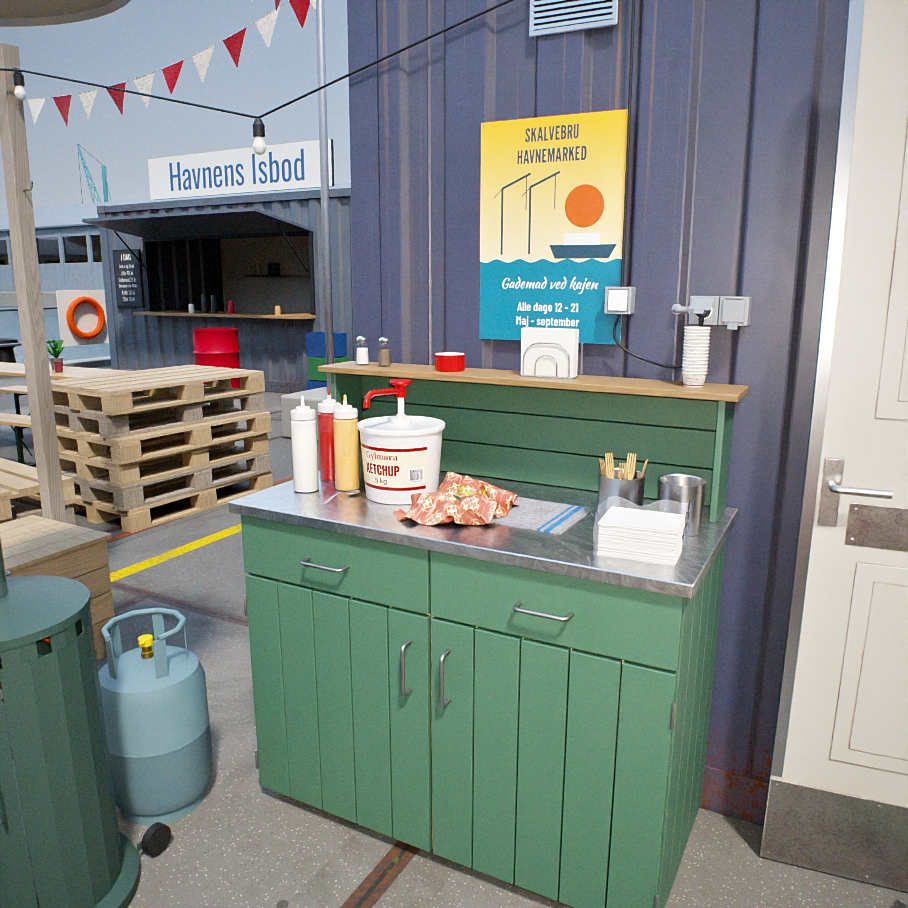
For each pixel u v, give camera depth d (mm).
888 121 1548
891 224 1585
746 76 1791
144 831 2086
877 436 1680
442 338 2314
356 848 2036
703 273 1927
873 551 1731
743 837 2073
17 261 3049
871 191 1587
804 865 1945
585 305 2065
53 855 1657
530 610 1626
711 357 1959
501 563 1656
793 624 1834
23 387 7433
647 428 2010
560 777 1717
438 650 1806
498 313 2189
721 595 2051
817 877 1924
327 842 2057
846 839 1889
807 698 1858
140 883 1899
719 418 1788
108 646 2026
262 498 2038
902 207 1567
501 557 1652
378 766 1971
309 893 1879
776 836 1959
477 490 1939
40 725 1595
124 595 3676
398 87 2198
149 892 1871
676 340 1976
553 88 1992
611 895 1716
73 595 1728
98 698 1775
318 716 2046
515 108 2068
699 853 2016
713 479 1822
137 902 1838
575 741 1679
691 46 1817
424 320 2330
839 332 1667
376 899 1863
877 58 1532
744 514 1980
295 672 2044
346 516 1886
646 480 2039
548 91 1999
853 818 1871
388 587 1838
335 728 2016
